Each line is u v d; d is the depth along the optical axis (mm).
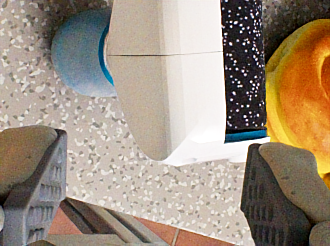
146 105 208
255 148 123
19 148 112
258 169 117
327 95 355
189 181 380
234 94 195
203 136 189
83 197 357
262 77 199
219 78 187
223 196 390
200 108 186
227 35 192
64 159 125
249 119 196
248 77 194
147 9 196
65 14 343
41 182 103
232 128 196
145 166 369
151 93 202
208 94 186
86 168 356
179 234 1392
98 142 357
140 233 628
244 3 191
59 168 120
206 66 185
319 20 392
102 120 357
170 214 378
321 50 356
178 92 186
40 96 342
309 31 368
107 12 277
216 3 184
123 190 366
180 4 182
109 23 257
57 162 119
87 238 592
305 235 94
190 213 383
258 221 114
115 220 669
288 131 362
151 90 201
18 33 335
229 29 192
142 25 202
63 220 1293
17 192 97
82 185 356
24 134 117
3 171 102
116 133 360
